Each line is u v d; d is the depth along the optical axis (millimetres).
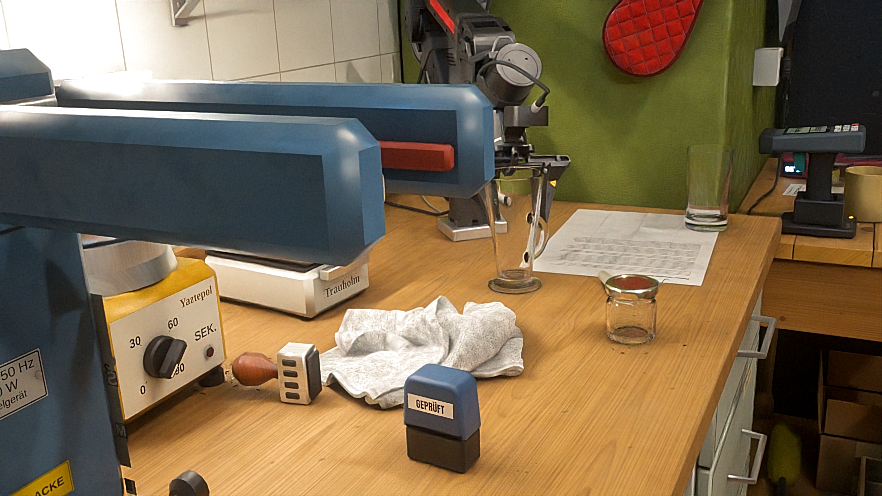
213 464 711
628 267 1150
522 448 716
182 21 1086
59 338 527
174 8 1072
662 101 1415
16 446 507
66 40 940
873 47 1914
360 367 832
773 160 2004
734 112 1459
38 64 500
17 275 496
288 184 299
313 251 305
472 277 1139
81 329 542
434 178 395
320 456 717
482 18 1182
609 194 1502
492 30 1150
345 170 293
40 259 509
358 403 806
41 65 501
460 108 381
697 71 1376
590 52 1445
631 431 736
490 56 1106
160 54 1066
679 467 683
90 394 553
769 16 1781
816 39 1960
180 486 607
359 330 893
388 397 787
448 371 684
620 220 1375
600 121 1472
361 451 722
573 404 787
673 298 1035
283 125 303
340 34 1418
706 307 1003
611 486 657
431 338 863
